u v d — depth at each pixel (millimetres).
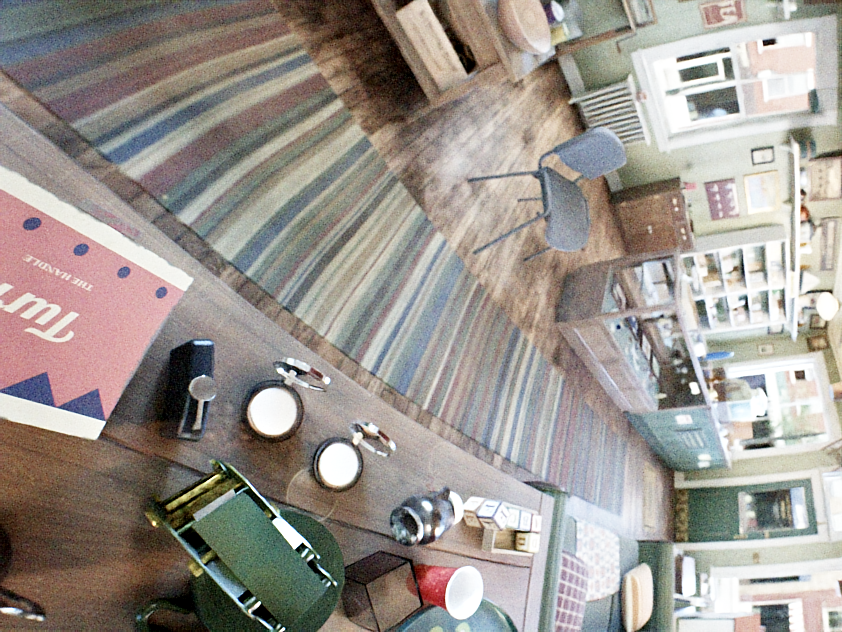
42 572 98
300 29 780
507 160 2141
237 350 279
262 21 654
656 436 4100
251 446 279
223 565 173
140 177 438
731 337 6569
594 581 1600
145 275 147
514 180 2215
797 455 5213
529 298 2288
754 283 5177
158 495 183
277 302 793
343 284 1028
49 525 108
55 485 117
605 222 3938
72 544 118
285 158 801
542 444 2184
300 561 219
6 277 77
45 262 93
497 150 2033
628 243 4553
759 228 4625
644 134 3465
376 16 1080
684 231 4346
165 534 180
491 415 1761
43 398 90
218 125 594
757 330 6386
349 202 1054
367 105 1104
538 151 2561
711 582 4103
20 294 83
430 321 1438
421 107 1273
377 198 1180
